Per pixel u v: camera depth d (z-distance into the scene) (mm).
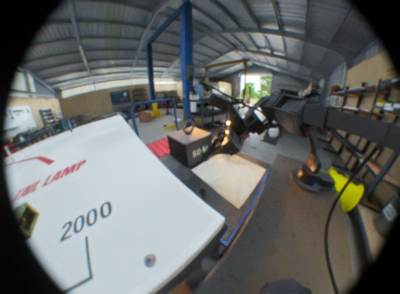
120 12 1595
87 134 247
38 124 1495
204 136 585
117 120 410
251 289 132
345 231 166
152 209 69
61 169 88
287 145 2082
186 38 1977
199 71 9663
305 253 175
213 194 413
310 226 247
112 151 147
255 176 496
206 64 7853
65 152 136
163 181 97
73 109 4015
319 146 2015
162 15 2414
